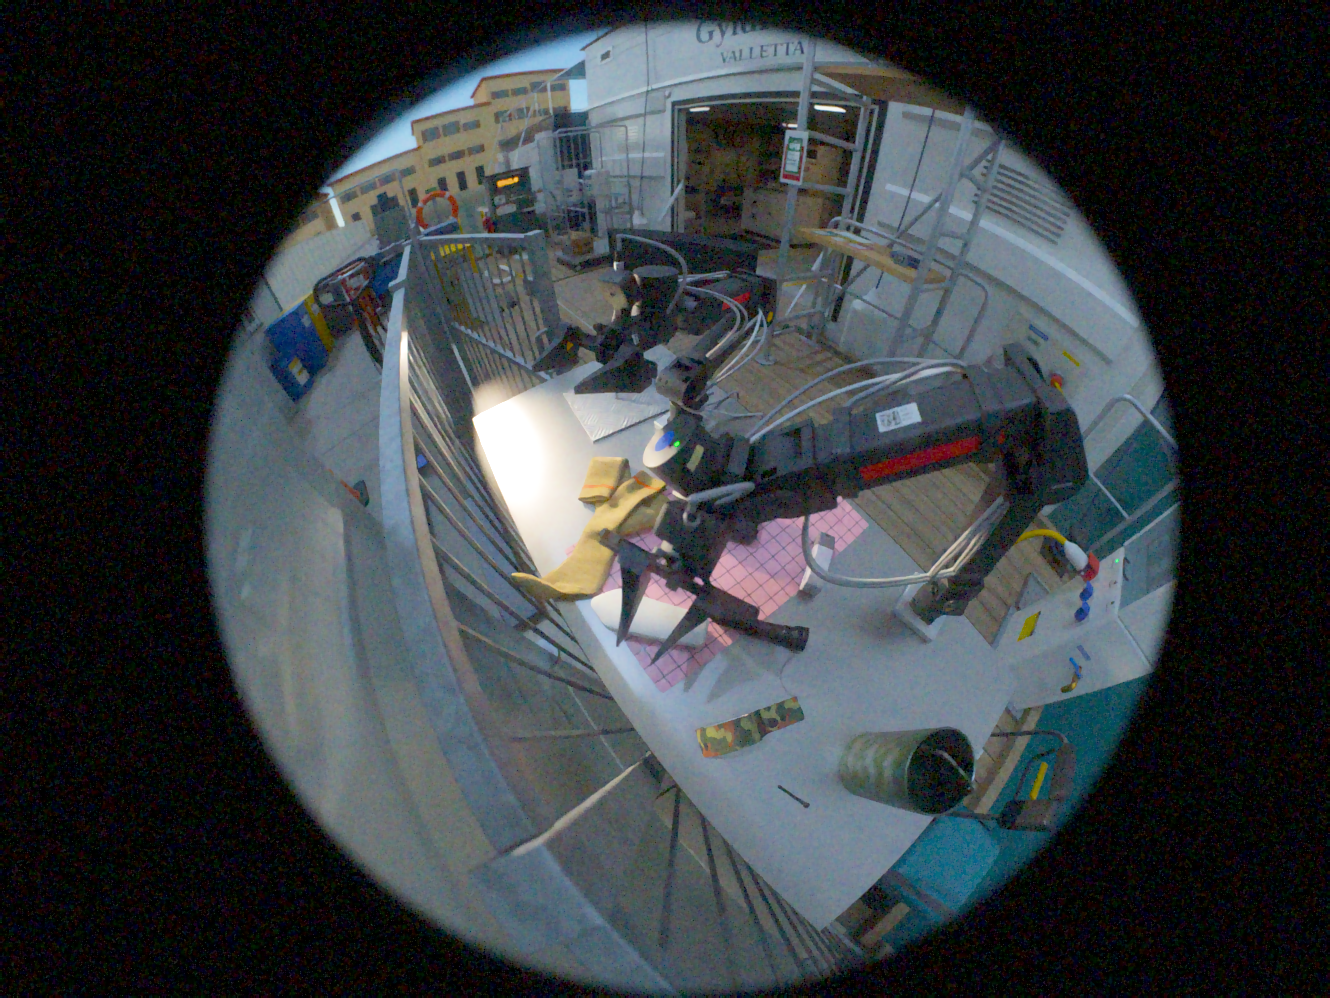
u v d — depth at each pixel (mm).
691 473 306
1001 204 1078
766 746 407
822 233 1483
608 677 458
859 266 2206
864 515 620
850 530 600
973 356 1863
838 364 2326
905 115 1095
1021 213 1015
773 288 612
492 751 139
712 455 310
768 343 2144
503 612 1207
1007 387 182
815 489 284
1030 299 1259
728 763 394
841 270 2364
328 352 2873
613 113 2713
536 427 733
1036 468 187
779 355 2331
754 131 4382
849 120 2388
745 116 3447
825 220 5031
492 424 742
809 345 2448
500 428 734
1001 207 1091
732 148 4603
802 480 279
